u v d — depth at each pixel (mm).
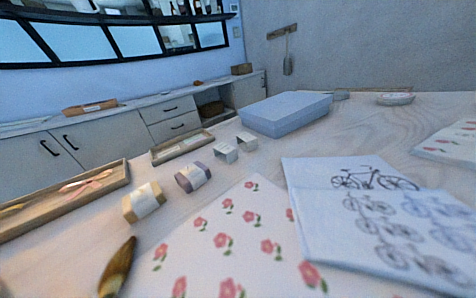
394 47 1091
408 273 169
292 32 1551
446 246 188
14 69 1266
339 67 1344
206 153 455
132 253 236
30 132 1083
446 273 169
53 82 1353
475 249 187
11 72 1265
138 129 1386
